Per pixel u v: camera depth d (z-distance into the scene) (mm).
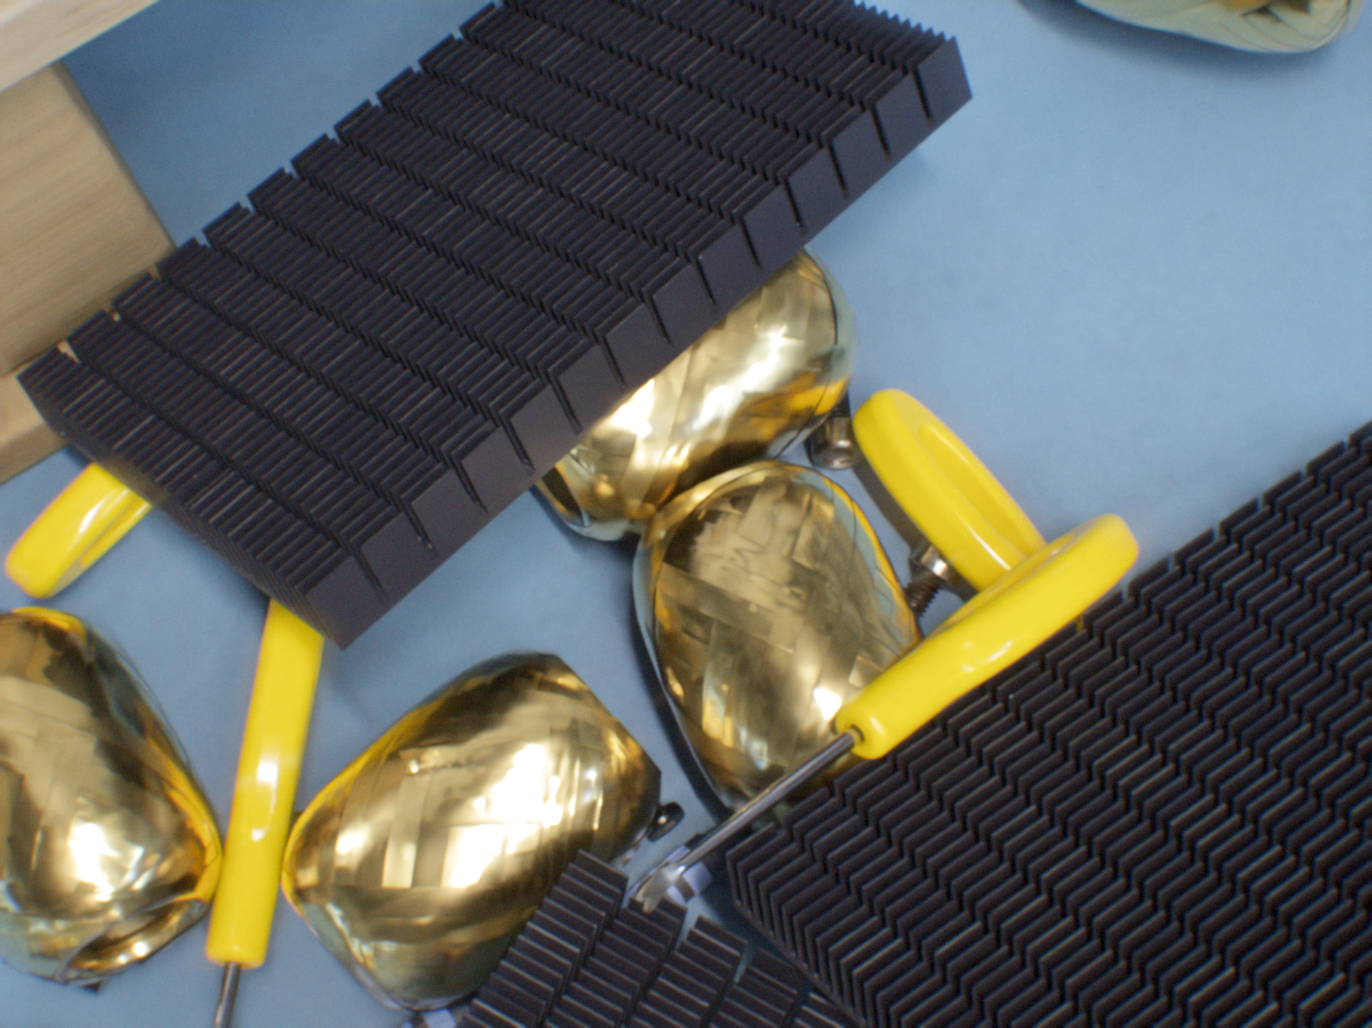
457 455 404
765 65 455
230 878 436
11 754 421
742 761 418
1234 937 378
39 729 423
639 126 449
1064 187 485
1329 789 392
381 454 409
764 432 442
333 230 456
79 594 477
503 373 416
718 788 427
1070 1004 369
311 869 417
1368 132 483
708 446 437
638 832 426
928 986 375
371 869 411
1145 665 418
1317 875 384
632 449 432
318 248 459
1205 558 434
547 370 411
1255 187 482
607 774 417
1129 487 466
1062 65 493
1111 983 373
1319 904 376
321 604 394
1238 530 436
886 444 453
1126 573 461
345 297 439
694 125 445
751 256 431
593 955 411
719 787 427
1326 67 488
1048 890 389
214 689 469
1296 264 476
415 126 477
